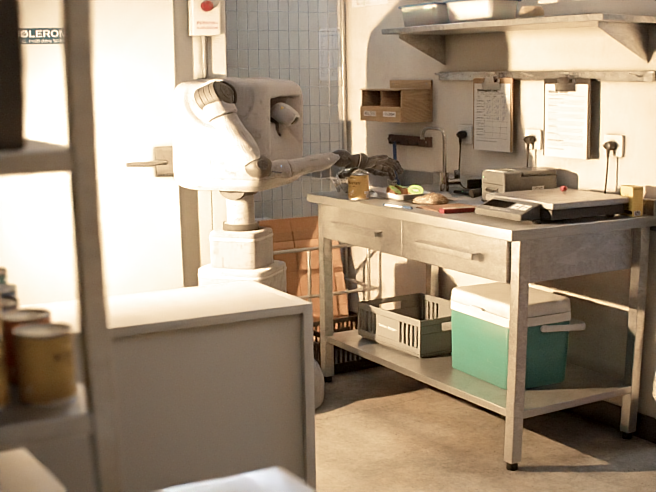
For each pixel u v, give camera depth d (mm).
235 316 2453
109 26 3735
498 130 3791
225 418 2510
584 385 3335
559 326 3300
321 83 4954
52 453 2307
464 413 3683
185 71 3984
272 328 2528
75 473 2343
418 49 4003
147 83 3849
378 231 3565
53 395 1257
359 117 4693
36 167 1148
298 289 4673
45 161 1152
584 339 3576
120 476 1262
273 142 3535
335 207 3831
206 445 2498
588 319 3547
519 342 3024
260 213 5705
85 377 1235
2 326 1331
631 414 3336
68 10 1129
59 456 2316
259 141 3437
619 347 3428
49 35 3631
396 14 4333
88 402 1240
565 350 3354
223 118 3351
